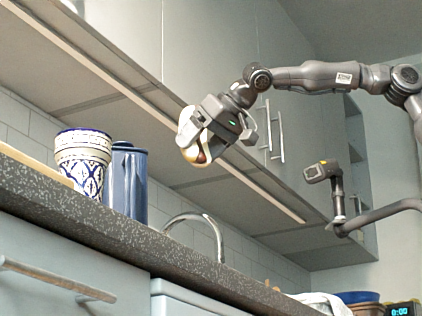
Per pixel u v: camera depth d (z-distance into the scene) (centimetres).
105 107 188.0
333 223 182.1
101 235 92.1
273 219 272.1
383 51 353.0
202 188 241.4
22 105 181.1
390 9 320.9
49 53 163.6
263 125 233.3
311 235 291.6
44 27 152.1
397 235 330.6
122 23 166.6
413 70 149.7
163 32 184.1
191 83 192.6
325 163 183.8
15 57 164.4
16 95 179.7
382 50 352.2
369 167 347.7
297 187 250.1
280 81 145.8
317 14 323.4
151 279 107.7
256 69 143.1
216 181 236.2
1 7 146.7
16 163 79.4
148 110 187.7
